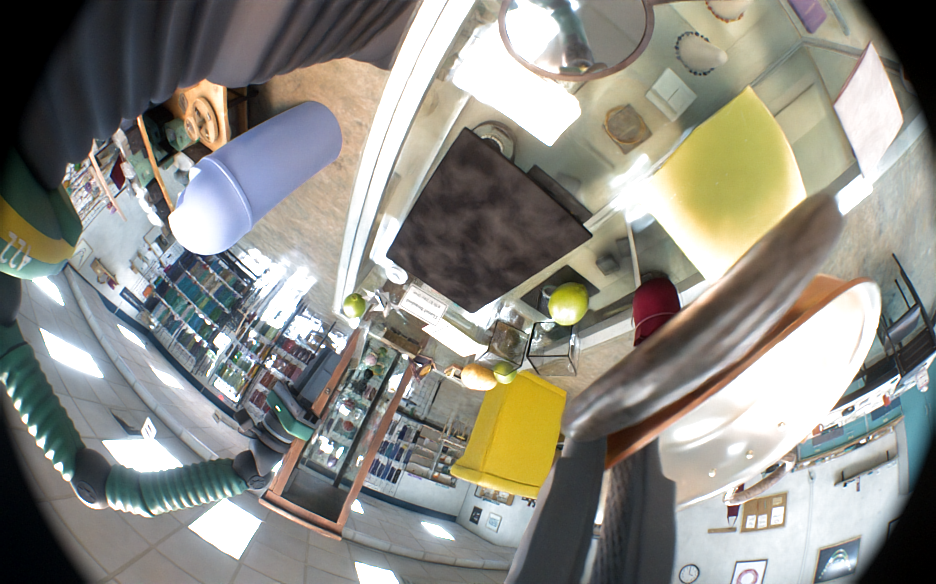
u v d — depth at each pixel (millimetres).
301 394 363
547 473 2356
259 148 902
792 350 89
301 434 325
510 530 5178
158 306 2287
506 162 286
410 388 5161
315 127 1151
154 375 2611
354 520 3240
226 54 176
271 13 150
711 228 245
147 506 100
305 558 1603
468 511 6949
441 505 7106
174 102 757
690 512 2369
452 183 330
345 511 865
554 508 52
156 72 99
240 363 2836
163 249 4087
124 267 2951
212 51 154
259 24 157
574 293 363
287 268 2986
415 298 540
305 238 2313
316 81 1083
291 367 3146
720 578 1105
